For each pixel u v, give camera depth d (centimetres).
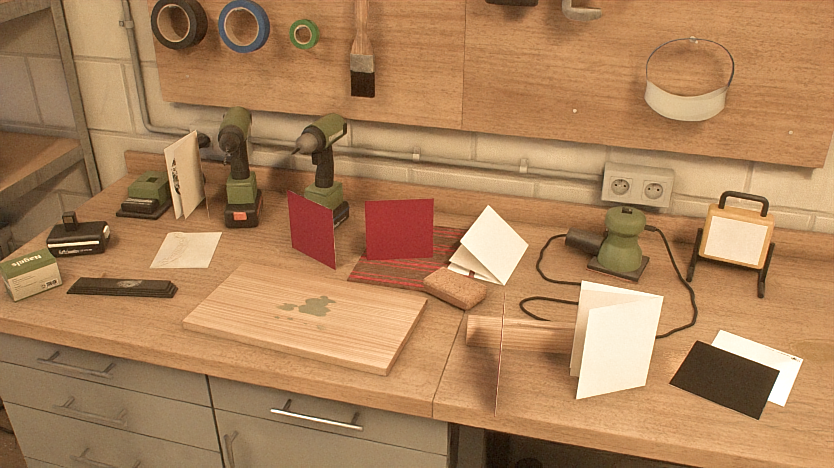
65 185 202.3
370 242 150.3
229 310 133.8
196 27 156.0
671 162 154.7
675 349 127.3
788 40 133.6
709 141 146.5
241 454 140.7
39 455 160.2
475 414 114.6
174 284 144.5
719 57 138.3
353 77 154.1
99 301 139.0
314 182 163.5
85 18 174.9
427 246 152.1
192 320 131.0
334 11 153.9
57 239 151.0
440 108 158.3
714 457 106.7
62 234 152.3
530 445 203.4
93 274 147.5
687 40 138.4
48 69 185.0
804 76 135.8
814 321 134.6
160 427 143.4
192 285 144.3
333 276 147.6
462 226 166.6
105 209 172.9
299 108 167.1
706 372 121.5
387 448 129.2
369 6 151.5
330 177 160.6
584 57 145.1
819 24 130.9
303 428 132.4
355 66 152.7
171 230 164.0
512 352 126.5
